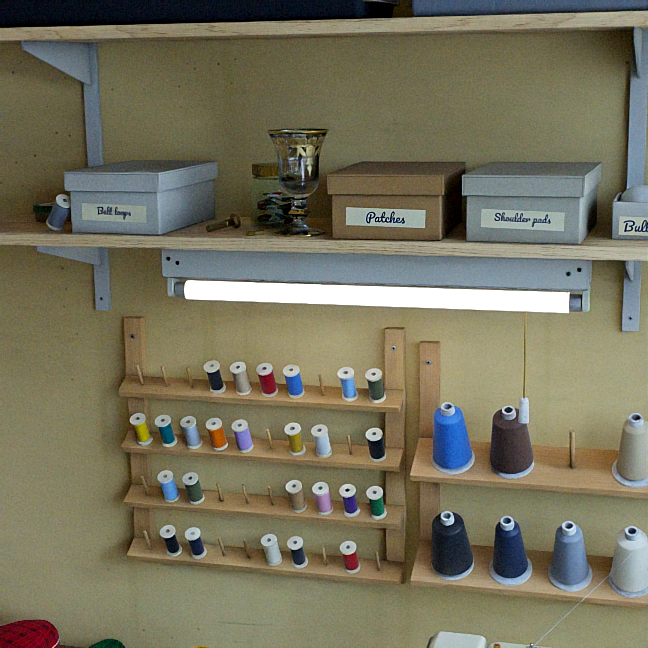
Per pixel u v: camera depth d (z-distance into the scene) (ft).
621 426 6.221
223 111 6.446
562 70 5.952
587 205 5.508
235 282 6.024
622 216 5.414
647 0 5.063
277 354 6.638
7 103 6.765
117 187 5.818
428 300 5.736
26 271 6.941
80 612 7.298
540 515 6.427
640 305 6.076
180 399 6.658
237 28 5.486
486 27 5.199
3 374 7.114
